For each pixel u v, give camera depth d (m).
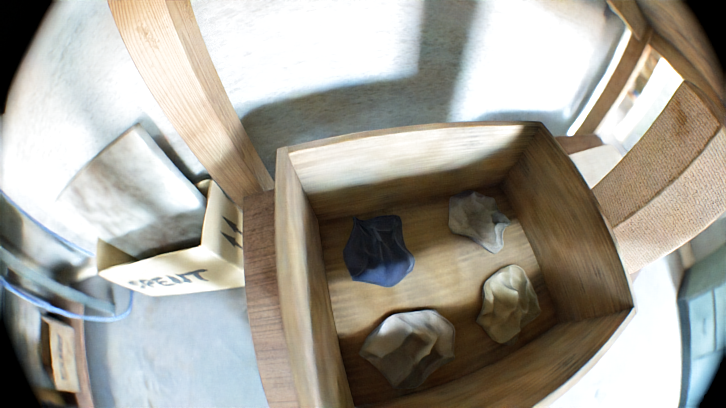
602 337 0.111
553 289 0.256
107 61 0.109
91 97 0.127
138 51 0.098
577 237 0.207
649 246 0.107
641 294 0.437
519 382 0.137
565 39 0.288
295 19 0.228
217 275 0.444
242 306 0.534
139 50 0.098
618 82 0.313
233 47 0.230
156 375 0.368
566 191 0.218
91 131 0.170
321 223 0.334
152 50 0.109
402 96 0.414
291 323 0.129
